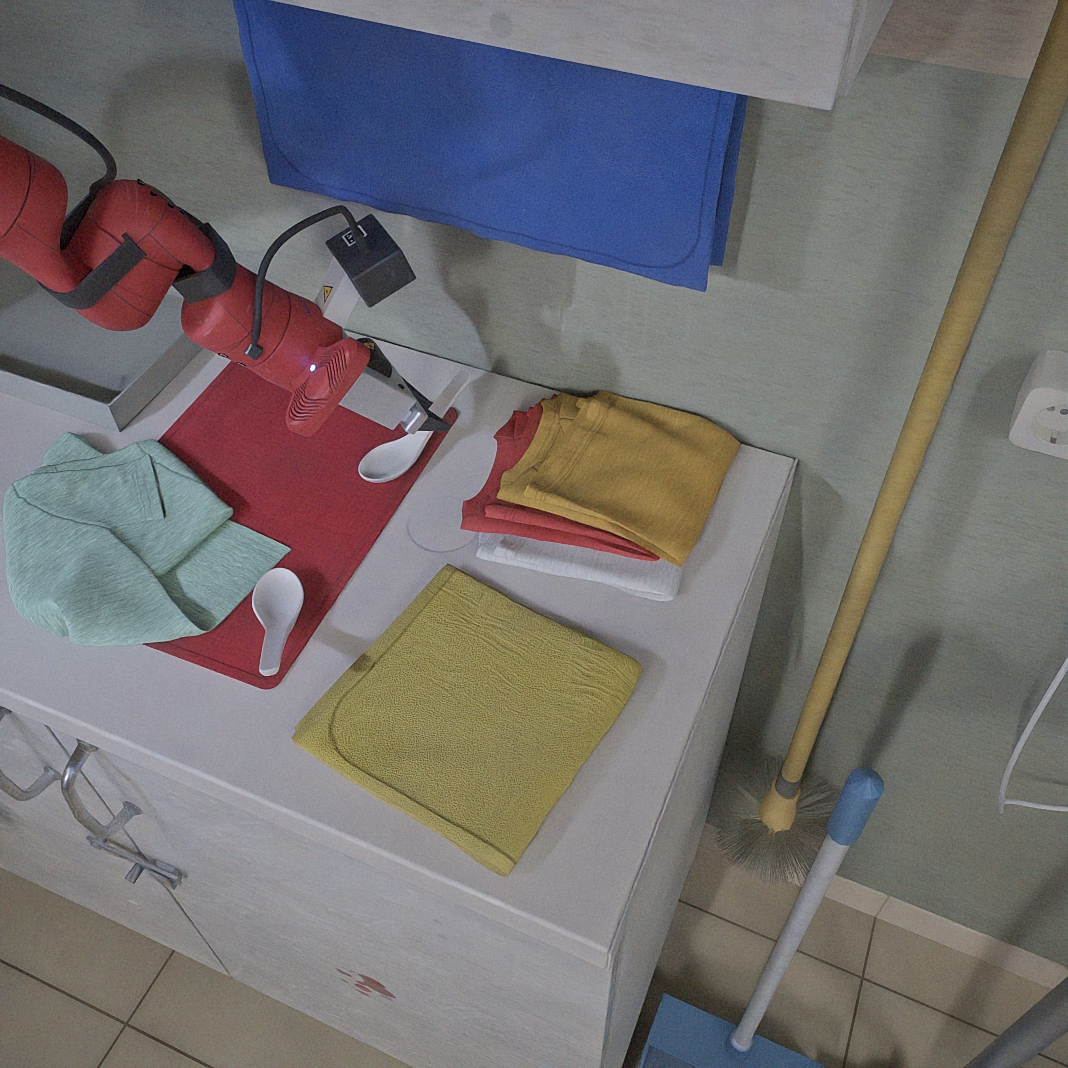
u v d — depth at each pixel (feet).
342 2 1.710
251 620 2.877
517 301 3.295
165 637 2.808
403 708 2.659
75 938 5.261
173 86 3.244
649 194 2.541
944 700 3.853
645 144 2.440
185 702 2.723
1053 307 2.595
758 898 5.341
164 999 5.068
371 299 2.735
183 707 2.713
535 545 2.992
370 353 2.946
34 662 2.809
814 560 3.596
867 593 3.250
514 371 3.528
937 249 2.607
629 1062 4.862
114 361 3.582
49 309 3.766
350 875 2.913
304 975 4.131
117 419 3.338
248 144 3.287
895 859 4.817
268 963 4.249
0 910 5.359
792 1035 4.930
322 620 2.885
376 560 3.020
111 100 3.395
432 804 2.485
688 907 5.315
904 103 2.390
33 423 3.403
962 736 3.963
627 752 2.613
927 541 3.320
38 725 3.092
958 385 2.862
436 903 2.776
